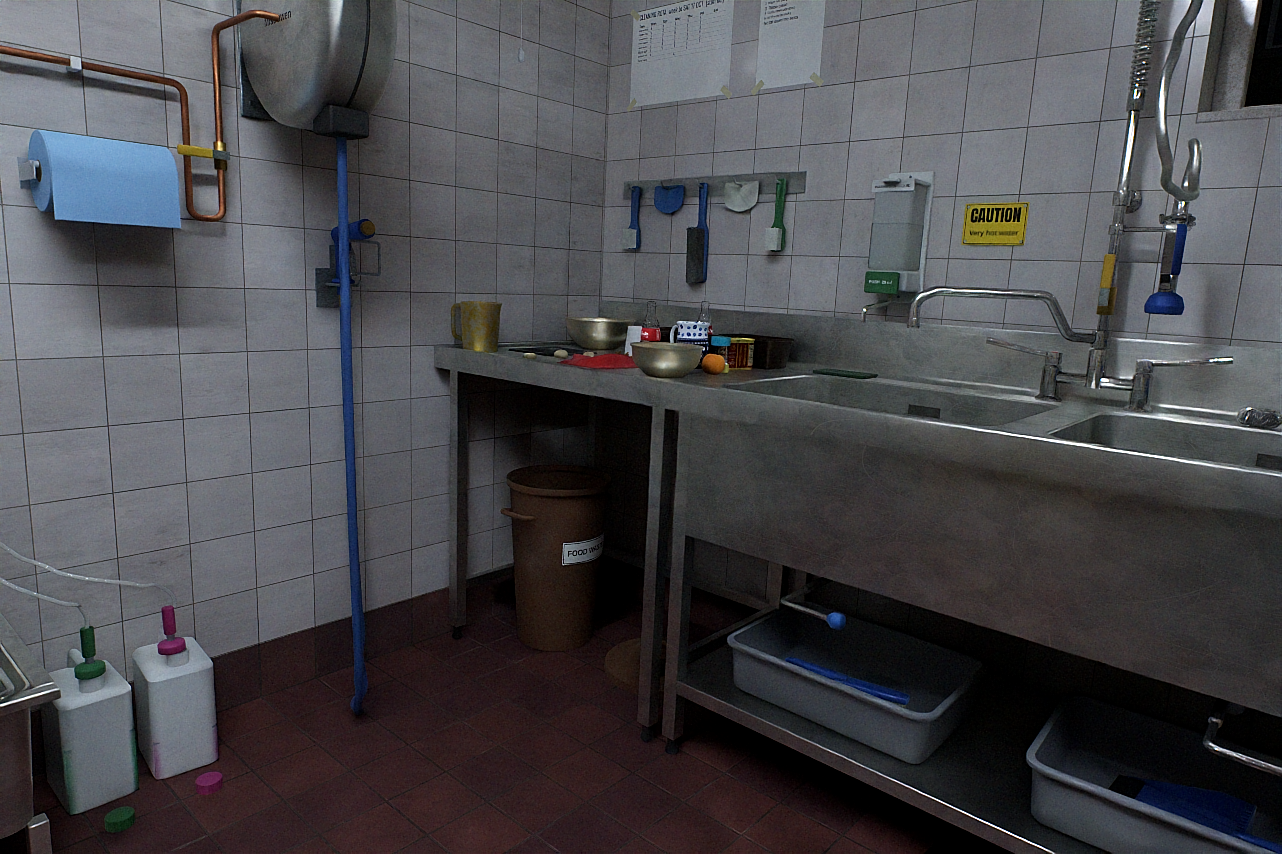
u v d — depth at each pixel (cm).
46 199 153.0
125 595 186.1
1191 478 116.3
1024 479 135.2
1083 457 125.3
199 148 178.1
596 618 273.5
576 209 271.3
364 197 214.7
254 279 196.8
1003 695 192.5
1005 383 196.8
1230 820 148.6
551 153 259.7
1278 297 162.6
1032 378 192.6
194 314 187.9
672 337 213.9
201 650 186.9
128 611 187.0
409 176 223.5
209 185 186.1
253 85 179.6
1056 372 183.1
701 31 246.9
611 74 272.6
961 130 199.7
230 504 200.7
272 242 198.7
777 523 168.6
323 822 167.5
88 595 180.4
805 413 156.9
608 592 296.5
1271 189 161.6
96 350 174.4
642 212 269.9
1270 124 160.7
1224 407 168.5
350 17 159.8
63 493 173.9
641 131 266.6
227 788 176.8
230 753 189.4
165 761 178.0
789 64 228.5
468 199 239.0
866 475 154.1
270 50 172.9
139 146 163.1
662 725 196.7
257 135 192.3
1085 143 182.3
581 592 246.4
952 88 200.1
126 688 169.9
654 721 201.6
